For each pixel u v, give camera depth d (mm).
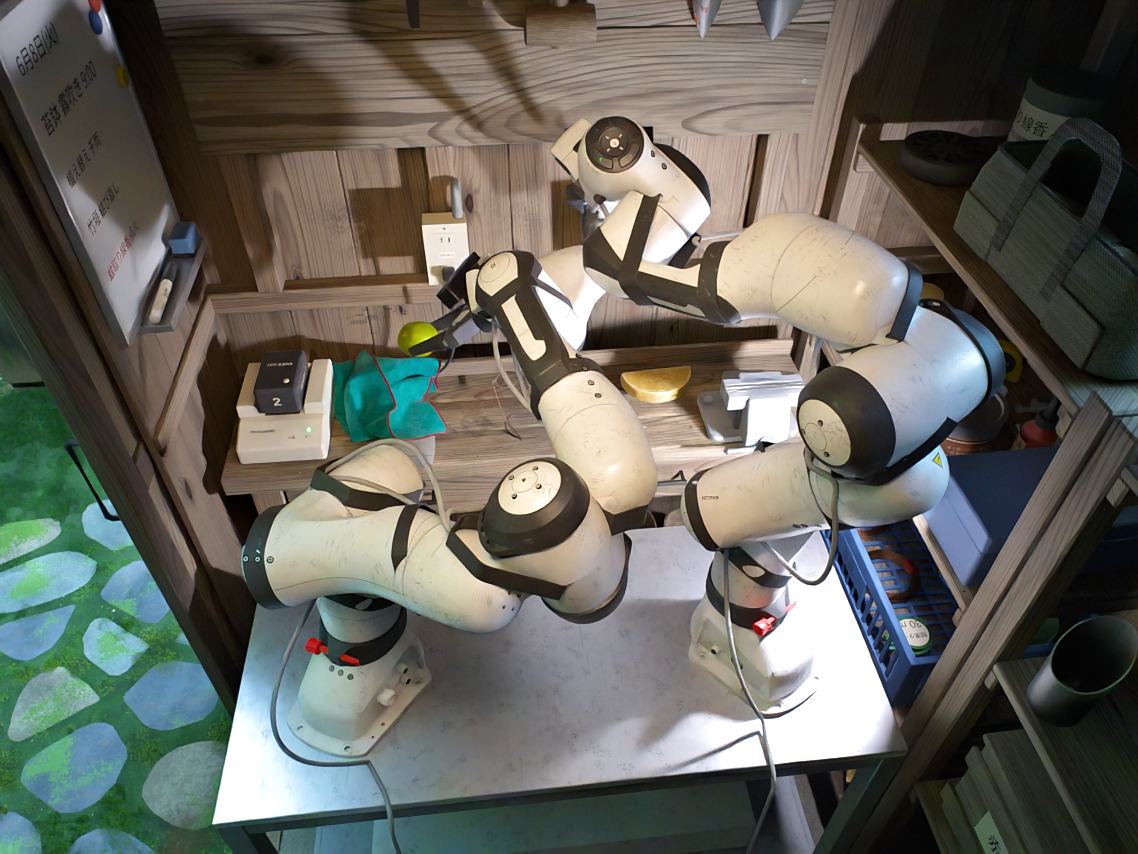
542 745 1202
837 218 1522
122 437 1220
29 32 968
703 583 1413
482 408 1595
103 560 2354
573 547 849
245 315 1615
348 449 1508
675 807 1569
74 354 1080
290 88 1279
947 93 1483
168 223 1352
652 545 1471
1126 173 1077
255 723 1218
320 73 1269
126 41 1263
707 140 1487
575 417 969
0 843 1802
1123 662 1003
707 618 1262
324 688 1173
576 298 1181
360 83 1286
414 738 1206
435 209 1463
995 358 800
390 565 921
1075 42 1449
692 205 1013
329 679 1174
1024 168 1051
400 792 1149
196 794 1885
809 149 1524
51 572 2319
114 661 2123
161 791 1888
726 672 1282
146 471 1275
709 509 1044
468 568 871
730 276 878
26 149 969
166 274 1275
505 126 1361
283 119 1309
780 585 1192
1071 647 1057
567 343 1029
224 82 1261
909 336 791
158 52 1279
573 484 840
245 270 1550
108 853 1790
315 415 1484
